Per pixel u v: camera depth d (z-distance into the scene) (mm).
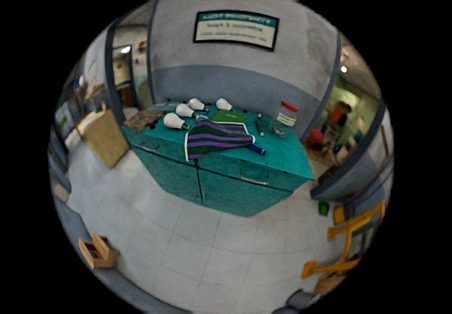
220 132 324
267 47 266
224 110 502
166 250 612
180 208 924
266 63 341
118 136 1055
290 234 790
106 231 460
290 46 218
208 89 525
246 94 498
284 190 390
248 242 761
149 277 330
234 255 669
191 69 443
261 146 357
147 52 329
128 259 379
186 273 488
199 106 468
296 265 498
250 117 510
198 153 309
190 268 535
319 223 822
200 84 509
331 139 2823
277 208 1014
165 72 464
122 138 1146
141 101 2059
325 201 967
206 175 439
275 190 396
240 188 450
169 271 462
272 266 557
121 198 816
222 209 820
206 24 213
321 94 326
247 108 559
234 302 255
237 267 581
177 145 343
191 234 771
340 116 2076
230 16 159
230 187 466
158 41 279
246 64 374
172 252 613
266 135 412
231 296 325
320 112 398
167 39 279
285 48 240
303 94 383
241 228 858
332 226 728
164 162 464
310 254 547
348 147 1445
